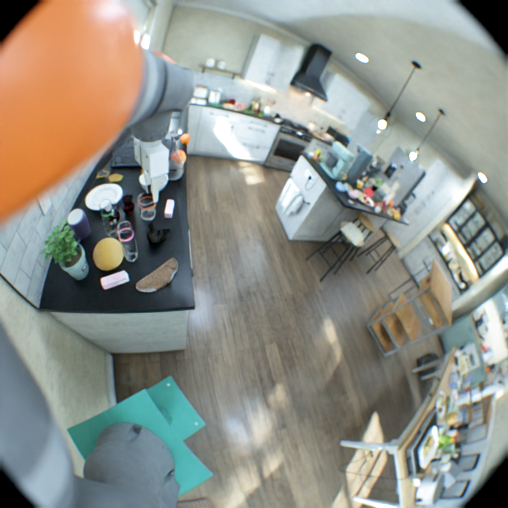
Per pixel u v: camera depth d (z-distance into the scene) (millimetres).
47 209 433
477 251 1820
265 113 2839
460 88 459
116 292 538
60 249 386
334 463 958
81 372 588
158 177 461
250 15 1445
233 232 2182
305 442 1074
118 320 607
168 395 1047
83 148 50
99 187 740
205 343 1383
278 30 1737
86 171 742
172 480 254
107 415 318
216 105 2368
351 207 1602
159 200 844
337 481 827
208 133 2678
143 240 690
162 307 573
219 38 1757
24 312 291
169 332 853
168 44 1620
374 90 2686
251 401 1211
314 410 1271
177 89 227
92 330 644
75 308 444
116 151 982
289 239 2441
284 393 1314
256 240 2228
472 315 1813
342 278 2359
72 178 604
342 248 2771
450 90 618
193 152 2949
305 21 1181
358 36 961
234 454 917
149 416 370
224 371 1298
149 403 393
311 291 2048
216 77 2332
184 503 540
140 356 1144
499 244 1302
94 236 613
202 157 3019
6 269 222
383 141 3942
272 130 2882
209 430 991
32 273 355
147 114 213
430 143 2656
